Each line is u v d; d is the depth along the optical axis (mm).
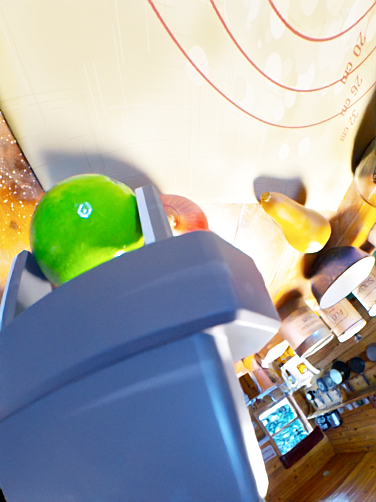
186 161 78
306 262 308
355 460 2649
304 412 3489
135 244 60
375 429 2311
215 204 133
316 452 3347
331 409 2752
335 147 77
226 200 132
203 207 132
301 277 358
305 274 352
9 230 55
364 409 2369
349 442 2949
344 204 170
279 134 65
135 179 78
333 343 2340
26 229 64
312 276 325
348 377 2349
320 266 291
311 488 2862
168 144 60
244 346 55
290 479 3148
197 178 98
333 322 481
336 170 107
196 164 84
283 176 114
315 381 3069
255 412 3344
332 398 2866
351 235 258
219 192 120
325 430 3119
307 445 3246
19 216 53
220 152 77
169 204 83
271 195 126
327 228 157
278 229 200
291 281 357
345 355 2260
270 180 117
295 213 142
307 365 836
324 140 70
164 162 73
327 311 516
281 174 111
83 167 51
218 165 90
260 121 53
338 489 2298
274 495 3042
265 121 54
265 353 660
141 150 58
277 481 3110
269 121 54
